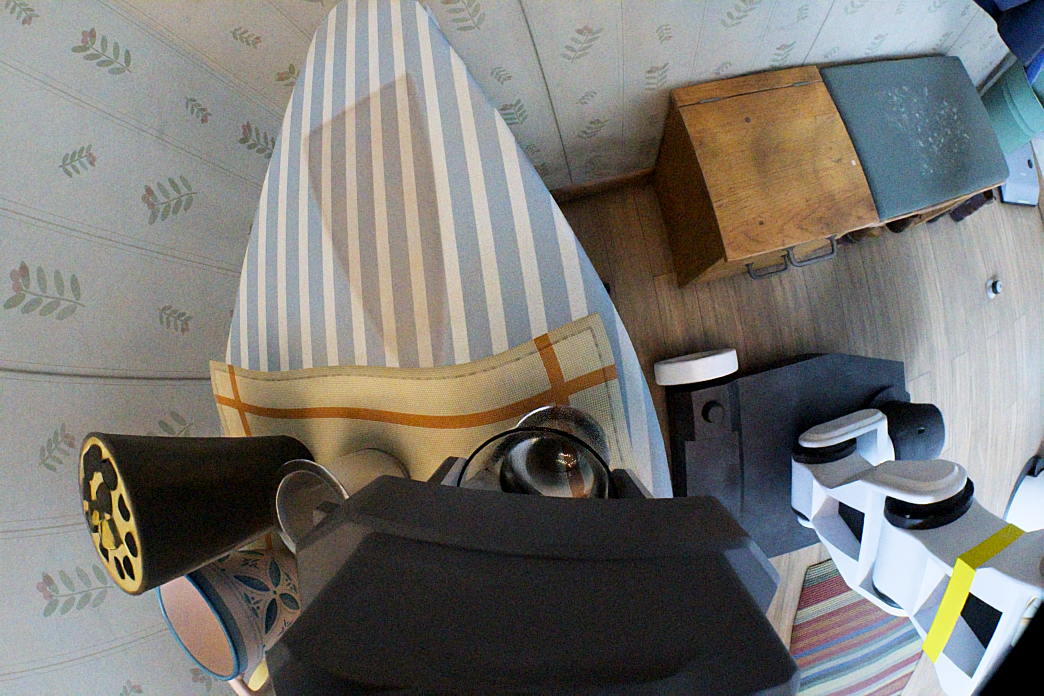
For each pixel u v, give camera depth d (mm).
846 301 722
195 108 438
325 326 278
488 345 231
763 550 560
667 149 766
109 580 202
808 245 584
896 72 408
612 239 1024
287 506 191
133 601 212
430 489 91
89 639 150
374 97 306
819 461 458
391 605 50
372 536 72
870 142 433
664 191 892
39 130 241
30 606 120
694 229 696
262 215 328
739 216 528
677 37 500
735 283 870
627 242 1007
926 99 370
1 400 177
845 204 449
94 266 291
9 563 125
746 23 451
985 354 423
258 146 545
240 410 295
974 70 346
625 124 747
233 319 319
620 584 54
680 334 904
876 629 353
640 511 77
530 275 230
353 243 283
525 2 444
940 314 554
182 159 413
